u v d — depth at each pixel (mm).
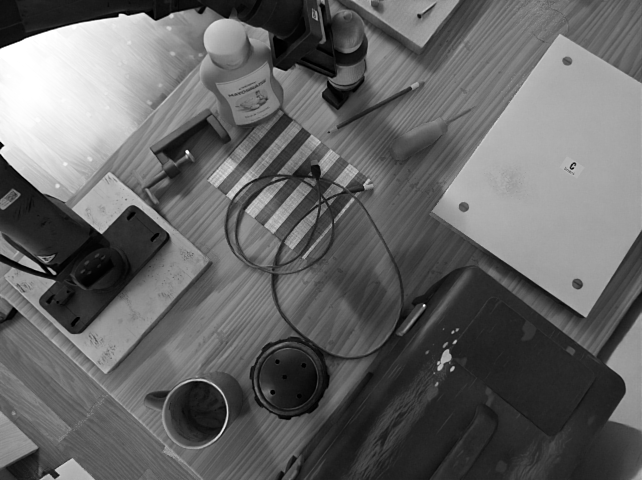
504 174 653
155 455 1310
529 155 658
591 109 671
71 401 1338
